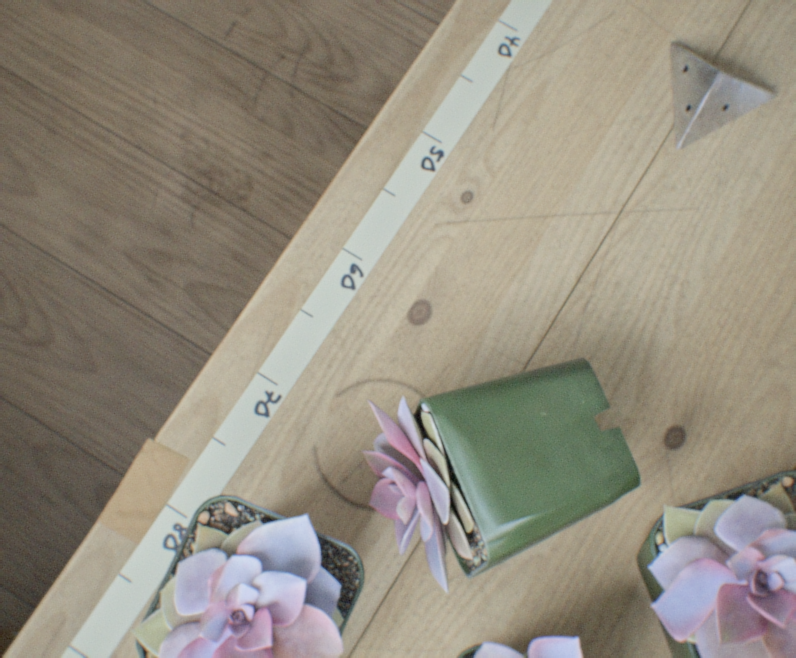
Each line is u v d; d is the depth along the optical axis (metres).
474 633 0.706
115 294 1.555
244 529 0.621
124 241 1.576
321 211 0.781
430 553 0.684
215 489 0.730
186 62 1.648
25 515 1.477
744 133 0.793
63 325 1.544
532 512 0.630
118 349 1.534
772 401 0.742
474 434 0.639
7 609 1.445
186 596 0.606
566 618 0.707
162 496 0.730
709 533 0.616
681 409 0.742
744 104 0.790
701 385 0.746
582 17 0.818
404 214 0.779
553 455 0.644
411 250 0.773
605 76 0.806
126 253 1.571
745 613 0.589
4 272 1.565
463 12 0.820
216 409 0.745
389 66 1.643
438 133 0.795
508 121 0.797
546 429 0.648
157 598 0.616
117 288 1.558
